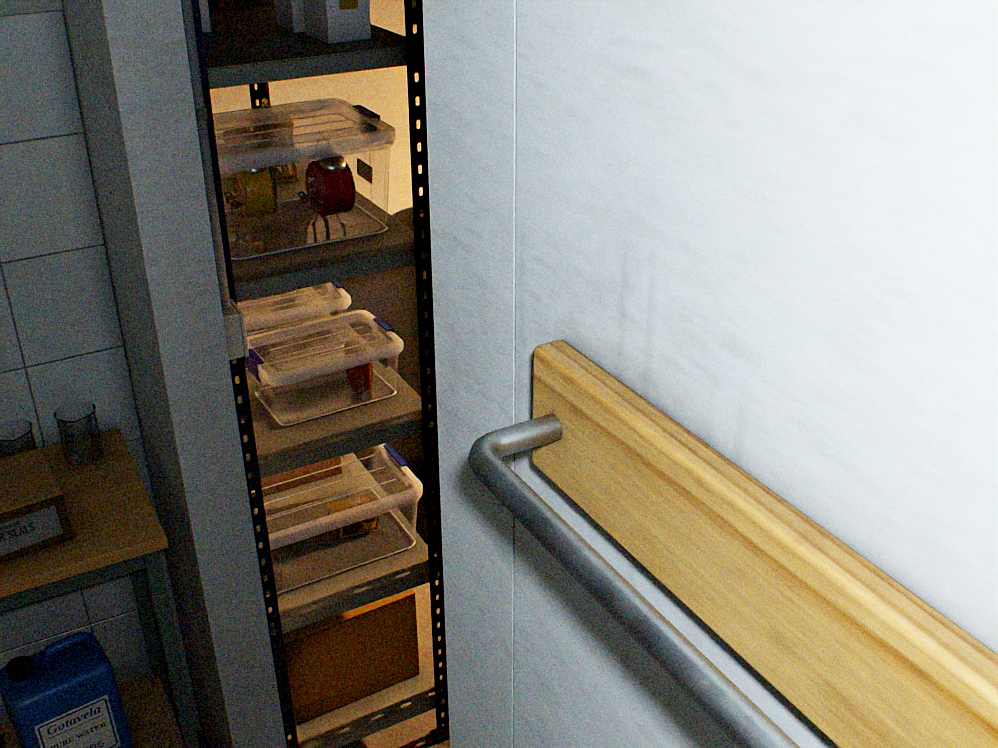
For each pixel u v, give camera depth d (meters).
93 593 2.062
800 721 0.356
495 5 0.424
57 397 1.859
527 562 0.527
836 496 0.314
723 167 0.325
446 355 0.557
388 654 2.244
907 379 0.278
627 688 0.463
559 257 0.428
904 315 0.274
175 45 1.335
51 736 1.824
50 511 1.586
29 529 1.577
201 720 2.309
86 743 1.878
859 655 0.297
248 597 1.763
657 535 0.380
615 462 0.394
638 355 0.393
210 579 1.709
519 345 0.478
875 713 0.296
